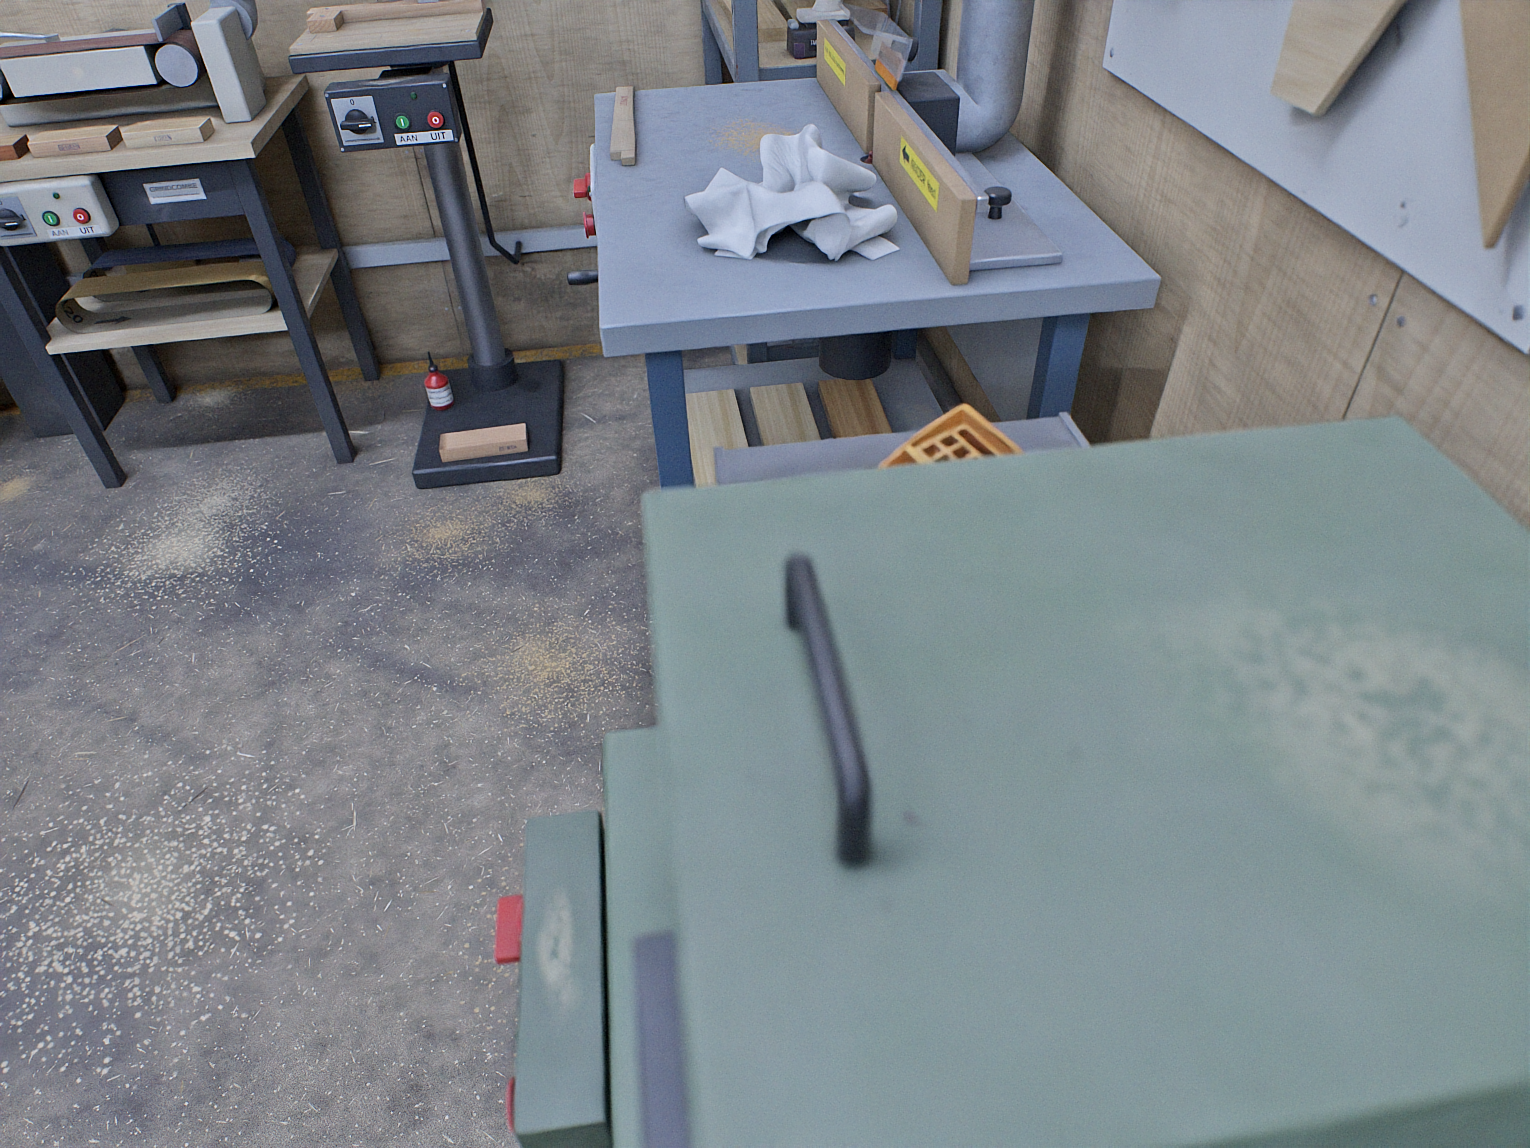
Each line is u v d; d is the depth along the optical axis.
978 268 1.033
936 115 1.214
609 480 2.315
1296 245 0.855
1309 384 0.861
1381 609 0.431
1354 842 0.344
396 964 1.426
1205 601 0.439
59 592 2.074
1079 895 0.333
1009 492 0.503
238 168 1.930
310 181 2.338
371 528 2.206
